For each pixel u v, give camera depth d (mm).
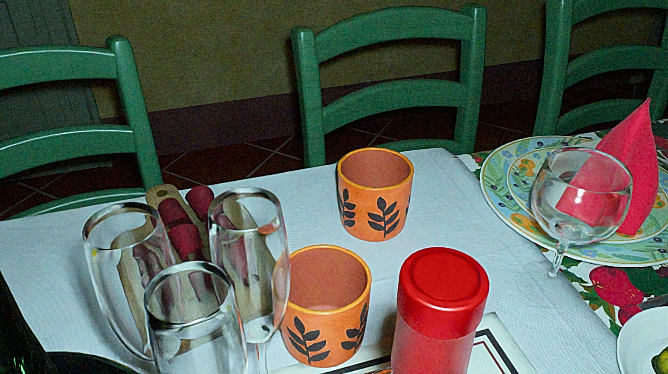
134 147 944
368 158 677
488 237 669
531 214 667
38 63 835
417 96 1054
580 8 1074
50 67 846
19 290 596
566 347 541
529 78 2519
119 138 927
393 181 684
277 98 2186
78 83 1901
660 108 1282
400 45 2217
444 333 195
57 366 315
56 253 642
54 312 572
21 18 1717
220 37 1976
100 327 558
